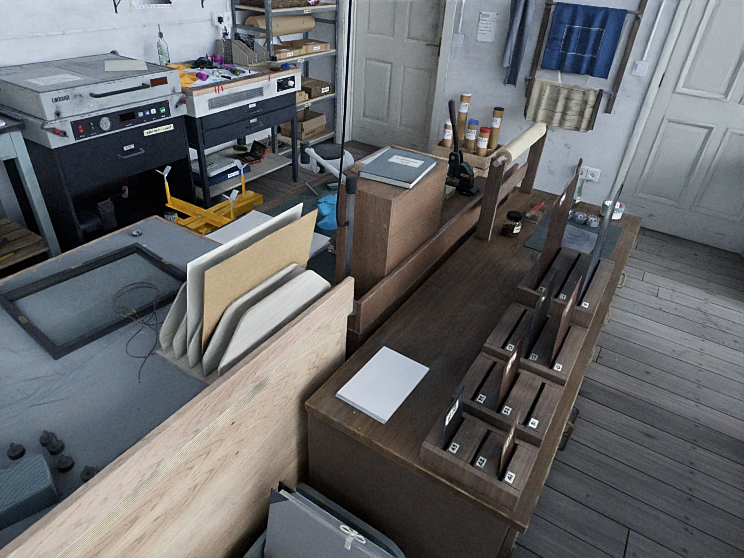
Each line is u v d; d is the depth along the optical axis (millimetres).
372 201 1392
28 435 908
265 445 1186
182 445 906
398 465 1113
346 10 4336
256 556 1204
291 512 1107
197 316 1035
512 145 1826
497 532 1031
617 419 2203
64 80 2471
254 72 3442
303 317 1131
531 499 1017
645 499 1881
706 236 3612
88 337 1107
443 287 1637
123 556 879
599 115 3628
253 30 3803
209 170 3597
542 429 1082
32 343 1106
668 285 3155
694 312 2925
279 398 1166
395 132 4780
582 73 3481
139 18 3259
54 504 804
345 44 4488
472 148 4008
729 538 1773
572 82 3626
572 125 3580
